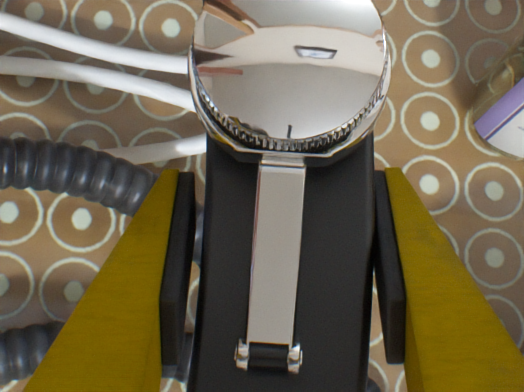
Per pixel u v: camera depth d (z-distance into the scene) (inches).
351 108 5.82
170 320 5.75
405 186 6.69
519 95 16.79
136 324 5.47
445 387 5.04
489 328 5.43
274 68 5.82
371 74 5.87
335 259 6.16
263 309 5.89
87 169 15.70
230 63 5.85
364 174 6.30
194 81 6.10
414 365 5.40
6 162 15.34
